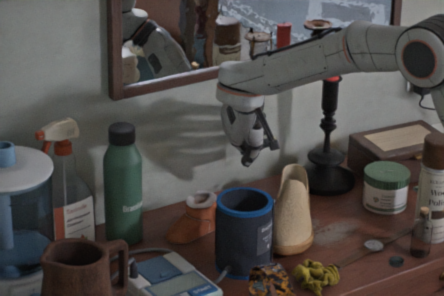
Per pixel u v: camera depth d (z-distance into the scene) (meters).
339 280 2.130
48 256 1.854
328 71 1.878
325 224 2.320
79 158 2.241
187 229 2.242
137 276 2.028
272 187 2.461
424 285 2.230
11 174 1.908
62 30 2.111
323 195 2.428
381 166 2.386
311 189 2.431
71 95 2.176
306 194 2.285
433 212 2.225
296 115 2.510
